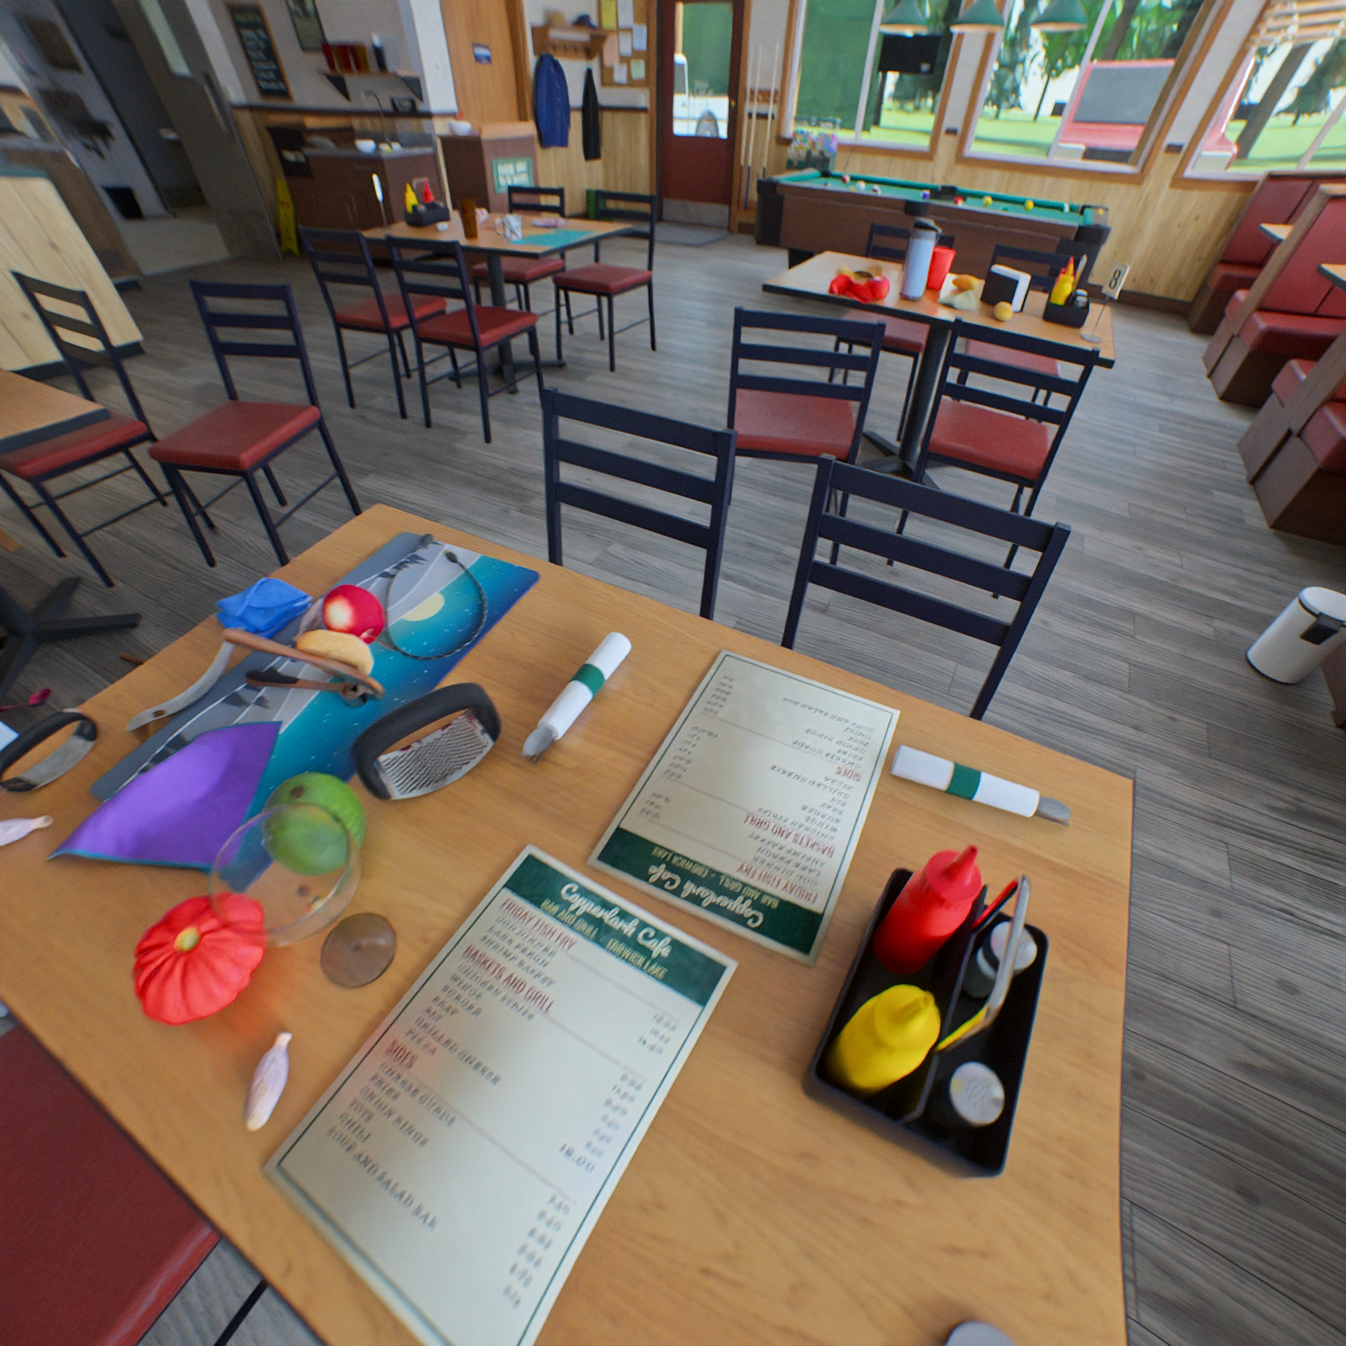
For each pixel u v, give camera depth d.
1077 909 0.581
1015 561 2.293
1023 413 1.727
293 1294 0.375
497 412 3.050
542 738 0.695
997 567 0.965
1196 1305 0.897
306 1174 0.415
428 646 0.806
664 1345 0.364
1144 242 5.049
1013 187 5.236
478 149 4.058
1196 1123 1.053
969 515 0.938
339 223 5.167
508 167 4.294
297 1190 0.408
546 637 0.829
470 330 2.564
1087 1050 0.490
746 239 6.374
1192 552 2.411
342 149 4.813
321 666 0.698
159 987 0.448
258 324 1.888
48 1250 0.582
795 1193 0.422
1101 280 5.355
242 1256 0.388
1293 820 1.517
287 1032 0.483
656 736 0.722
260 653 0.789
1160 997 1.208
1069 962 0.544
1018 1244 0.402
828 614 2.038
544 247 2.538
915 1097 0.397
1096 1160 0.436
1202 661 1.945
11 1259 0.579
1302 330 3.317
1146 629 2.050
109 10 6.836
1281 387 2.885
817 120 5.372
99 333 1.786
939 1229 0.407
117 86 7.023
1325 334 3.281
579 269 3.350
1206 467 2.992
